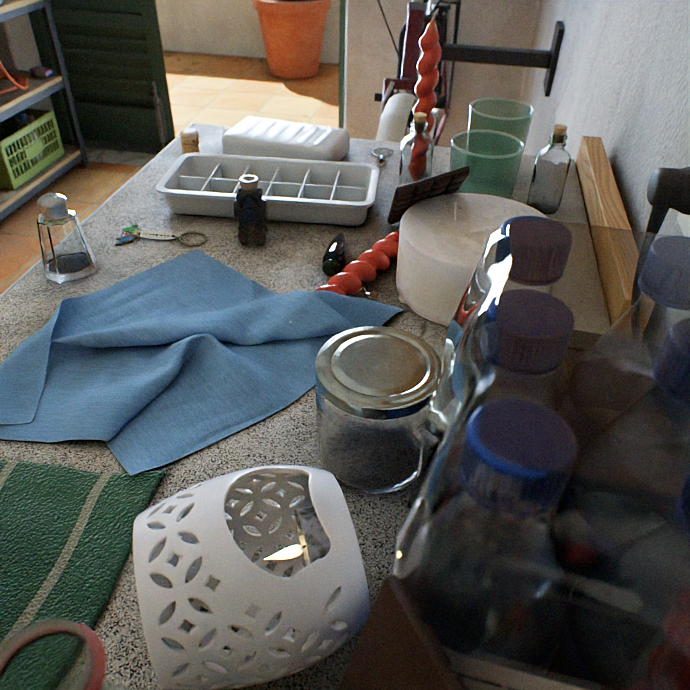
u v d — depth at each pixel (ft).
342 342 1.391
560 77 4.879
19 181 8.620
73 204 8.926
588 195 2.588
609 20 3.346
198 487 1.050
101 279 2.088
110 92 10.064
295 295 1.898
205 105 12.324
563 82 4.678
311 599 0.938
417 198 2.058
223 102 12.490
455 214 1.990
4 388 1.635
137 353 1.787
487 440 0.605
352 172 2.601
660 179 1.383
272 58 13.588
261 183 2.496
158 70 9.681
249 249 2.261
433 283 1.862
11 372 1.672
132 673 1.111
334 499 1.024
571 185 2.749
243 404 1.634
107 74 9.963
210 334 1.797
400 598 0.683
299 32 13.053
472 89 8.363
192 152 2.887
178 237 2.317
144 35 9.475
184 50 15.317
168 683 0.942
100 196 9.144
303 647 0.959
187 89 13.078
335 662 1.134
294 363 1.769
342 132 2.877
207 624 0.907
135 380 1.656
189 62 14.625
